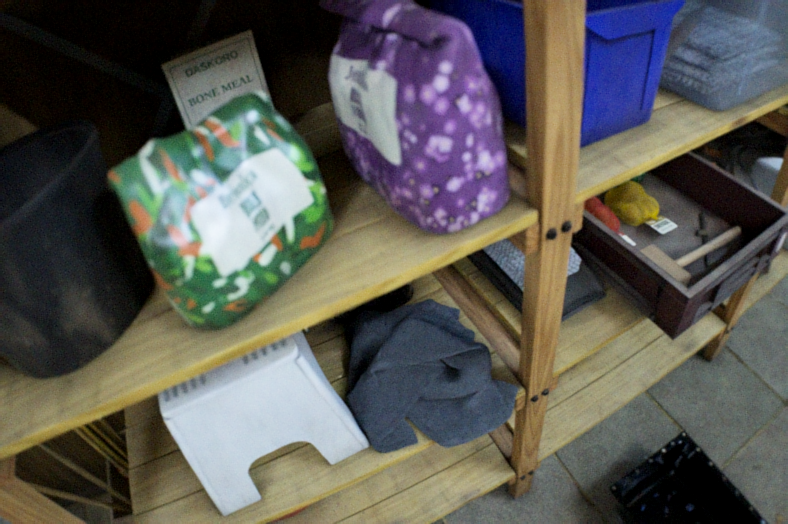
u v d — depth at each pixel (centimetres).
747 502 88.2
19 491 45.5
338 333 95.9
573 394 117.1
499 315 94.3
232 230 44.3
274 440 66.6
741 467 107.4
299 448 78.3
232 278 45.3
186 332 48.9
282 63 86.8
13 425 41.9
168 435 82.7
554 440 108.6
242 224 44.7
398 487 106.6
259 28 81.1
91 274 43.8
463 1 65.4
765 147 104.2
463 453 110.5
